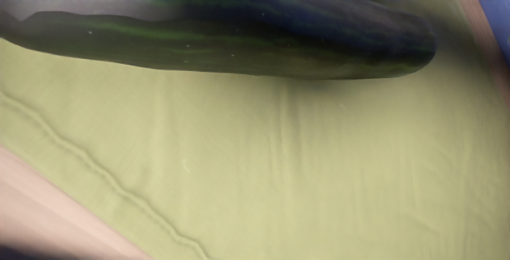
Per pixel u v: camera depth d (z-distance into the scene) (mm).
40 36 81
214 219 128
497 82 373
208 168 129
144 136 115
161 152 118
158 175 116
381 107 212
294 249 152
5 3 77
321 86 177
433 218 240
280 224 149
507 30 372
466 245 271
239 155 139
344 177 181
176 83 125
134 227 109
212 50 99
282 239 149
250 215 139
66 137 100
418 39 166
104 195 105
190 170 124
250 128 144
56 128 99
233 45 101
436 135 258
